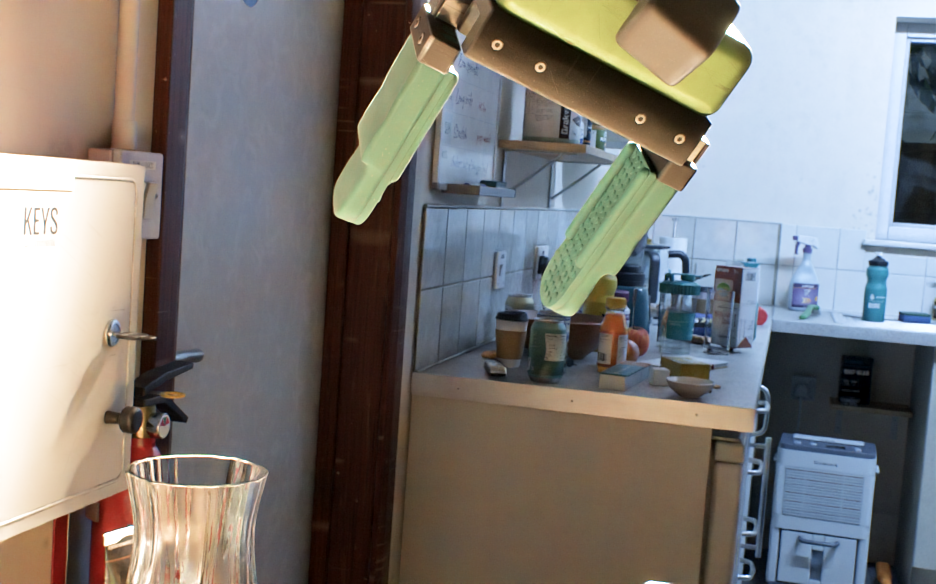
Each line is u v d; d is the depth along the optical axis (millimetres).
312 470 2185
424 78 450
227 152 1747
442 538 2343
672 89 453
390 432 2191
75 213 1048
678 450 2225
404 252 2173
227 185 1756
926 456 4047
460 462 2326
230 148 1755
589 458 2266
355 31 2124
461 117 2480
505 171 2922
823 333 4065
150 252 1331
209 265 1724
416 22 462
